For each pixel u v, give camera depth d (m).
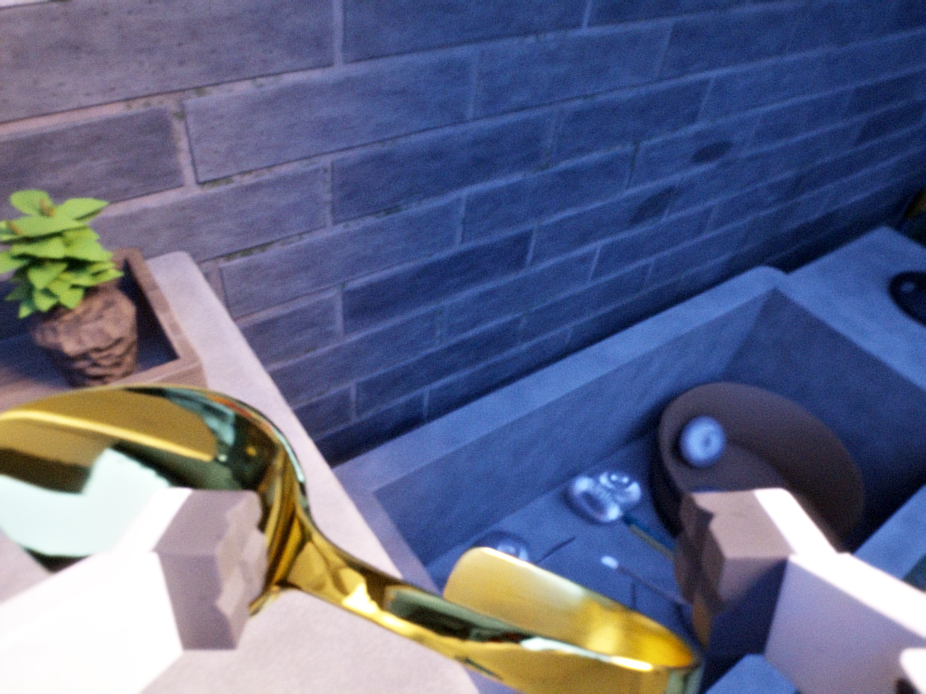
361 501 0.718
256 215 0.511
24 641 0.071
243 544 0.097
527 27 0.548
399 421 0.823
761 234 1.119
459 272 0.704
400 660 0.283
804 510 1.072
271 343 0.608
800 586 0.082
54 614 0.074
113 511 0.118
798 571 0.081
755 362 1.171
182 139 0.441
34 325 0.332
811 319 1.050
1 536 0.305
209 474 0.119
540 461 0.965
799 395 1.119
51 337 0.327
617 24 0.609
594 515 1.004
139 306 0.414
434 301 0.710
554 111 0.635
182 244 0.489
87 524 0.116
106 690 0.082
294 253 0.557
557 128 0.650
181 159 0.449
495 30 0.531
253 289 0.556
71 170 0.409
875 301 1.100
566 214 0.754
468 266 0.706
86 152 0.407
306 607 0.296
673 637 0.100
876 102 1.057
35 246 0.297
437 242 0.653
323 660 0.280
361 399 0.746
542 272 0.798
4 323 0.375
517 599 0.116
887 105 1.091
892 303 1.101
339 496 0.340
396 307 0.680
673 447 1.137
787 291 1.078
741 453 1.153
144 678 0.087
